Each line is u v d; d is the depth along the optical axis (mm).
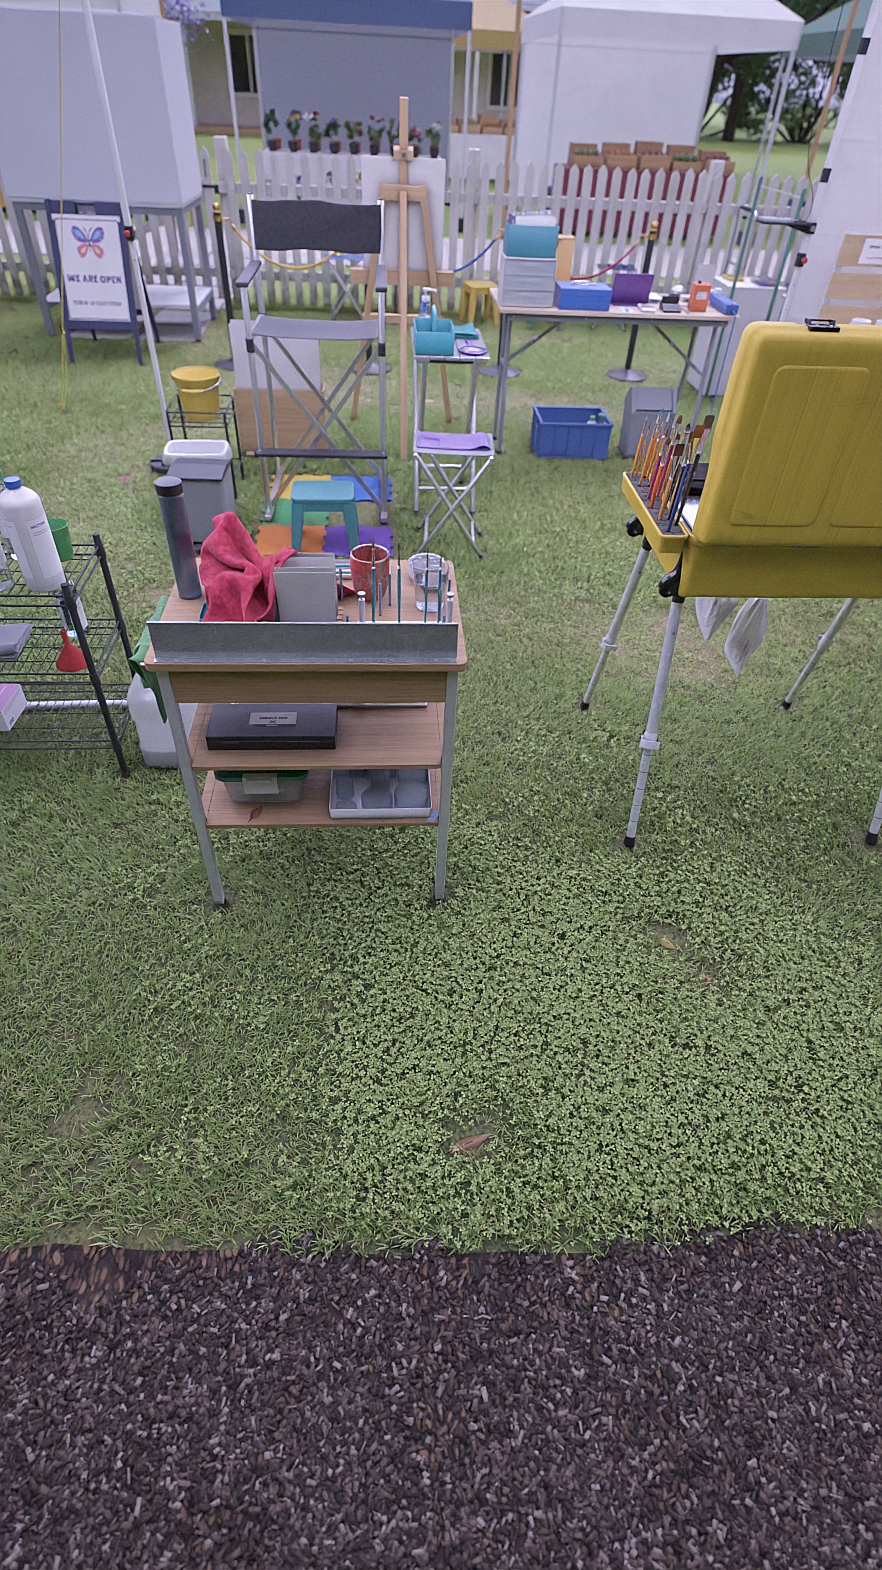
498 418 4747
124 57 4712
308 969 1799
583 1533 1115
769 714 2604
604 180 6164
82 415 4463
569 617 3032
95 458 4040
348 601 1601
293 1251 1367
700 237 6509
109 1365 1237
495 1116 1564
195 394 3435
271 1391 1221
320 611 1434
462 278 6560
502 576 3244
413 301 6653
